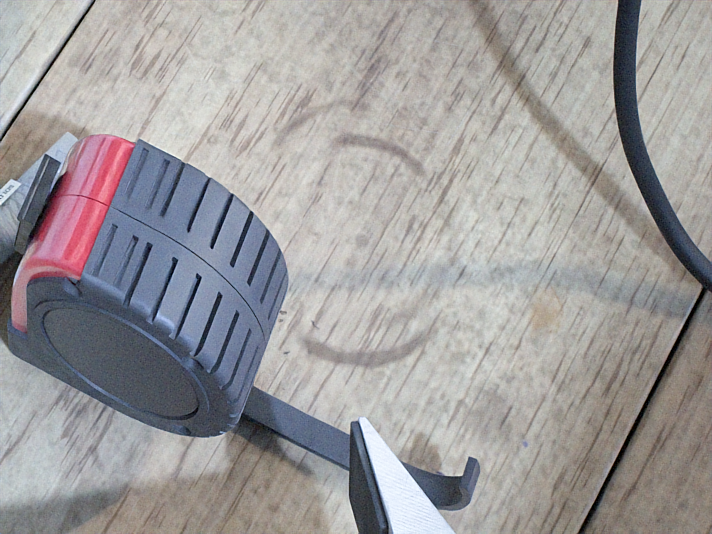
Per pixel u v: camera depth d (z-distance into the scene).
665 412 0.492
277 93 0.524
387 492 0.391
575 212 0.512
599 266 0.507
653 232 0.511
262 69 0.526
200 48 0.528
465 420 0.491
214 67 0.526
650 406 0.494
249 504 0.482
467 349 0.498
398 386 0.494
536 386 0.495
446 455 0.488
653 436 0.490
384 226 0.510
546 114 0.523
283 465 0.486
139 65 0.526
